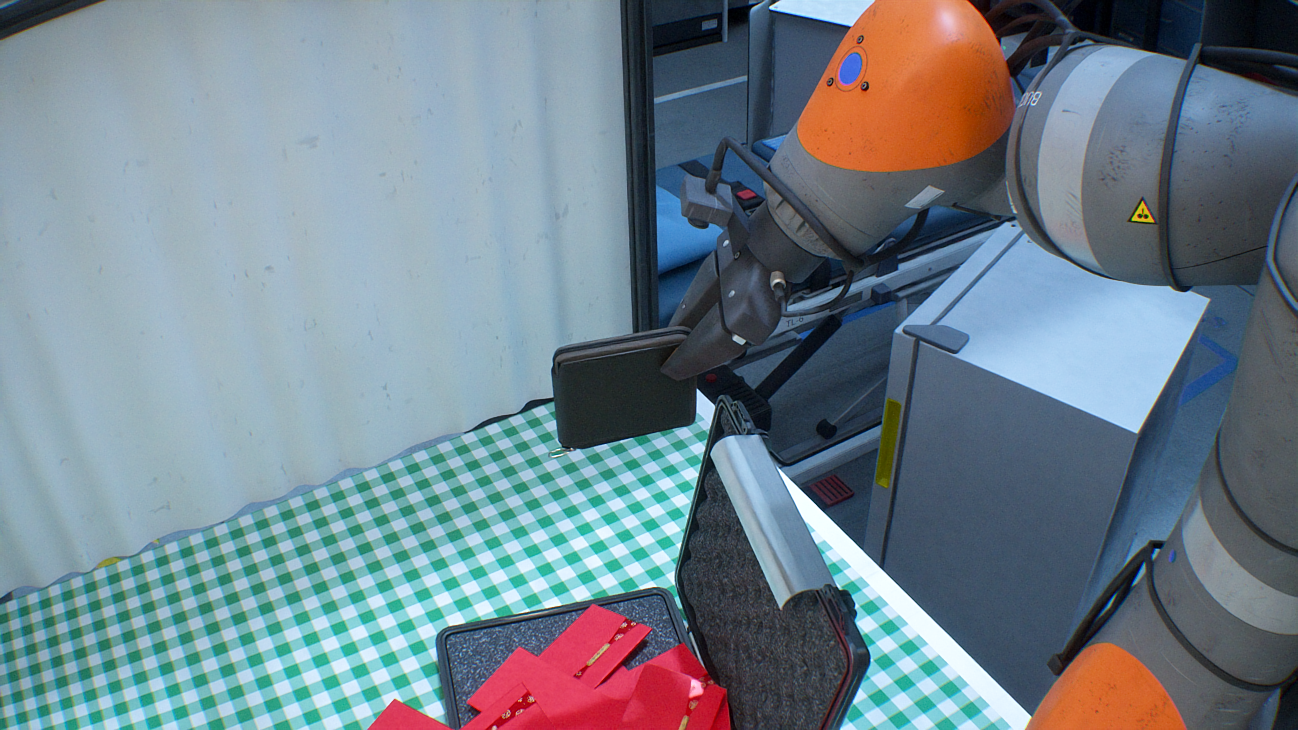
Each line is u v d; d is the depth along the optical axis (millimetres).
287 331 1358
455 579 1361
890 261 2240
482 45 1304
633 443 1563
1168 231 536
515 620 1266
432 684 1228
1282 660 540
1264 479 476
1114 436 1644
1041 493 1796
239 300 1308
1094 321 1856
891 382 1905
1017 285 1952
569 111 1420
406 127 1303
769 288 820
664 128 4500
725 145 790
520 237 1486
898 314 2246
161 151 1159
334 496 1486
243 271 1292
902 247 843
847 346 3262
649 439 1569
